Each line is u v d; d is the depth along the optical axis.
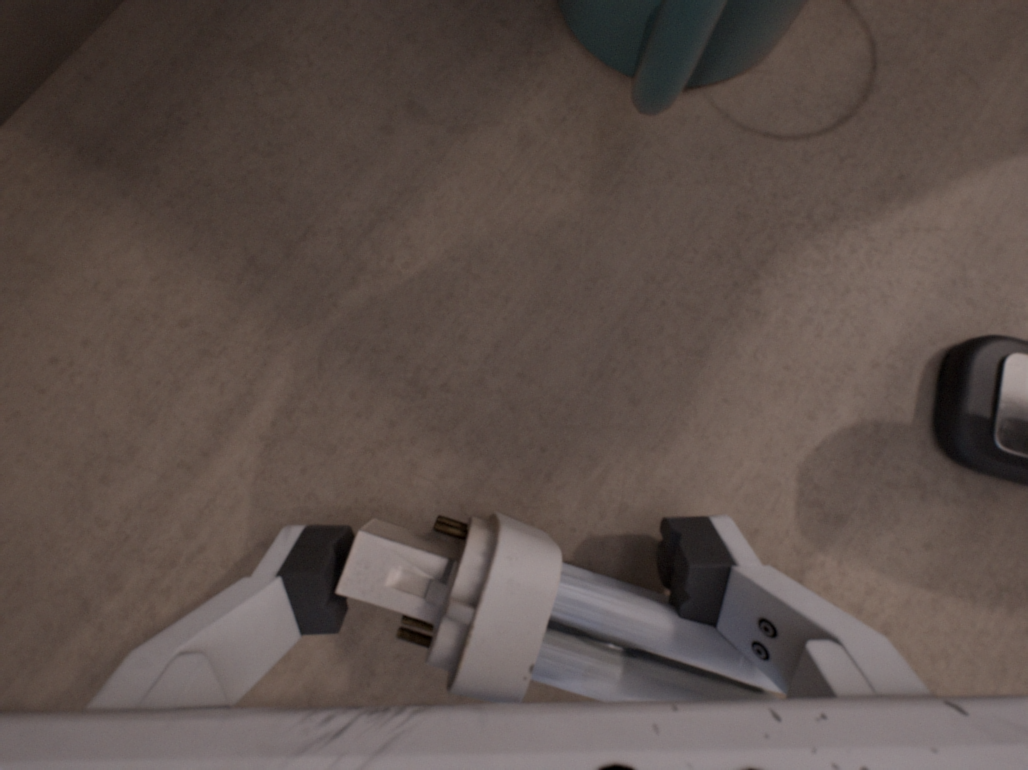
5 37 0.152
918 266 0.131
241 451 0.121
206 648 0.080
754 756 0.052
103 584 0.116
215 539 0.118
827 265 0.130
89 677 0.113
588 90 0.137
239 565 0.117
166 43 0.137
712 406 0.125
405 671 0.114
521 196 0.132
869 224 0.132
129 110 0.134
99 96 0.135
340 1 0.140
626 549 0.119
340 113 0.135
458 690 0.085
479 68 0.137
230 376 0.124
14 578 0.116
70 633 0.115
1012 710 0.056
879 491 0.122
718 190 0.133
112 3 0.169
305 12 0.139
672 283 0.129
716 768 0.051
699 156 0.135
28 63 0.160
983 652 0.117
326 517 0.119
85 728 0.058
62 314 0.126
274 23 0.139
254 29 0.138
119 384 0.123
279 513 0.119
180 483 0.120
